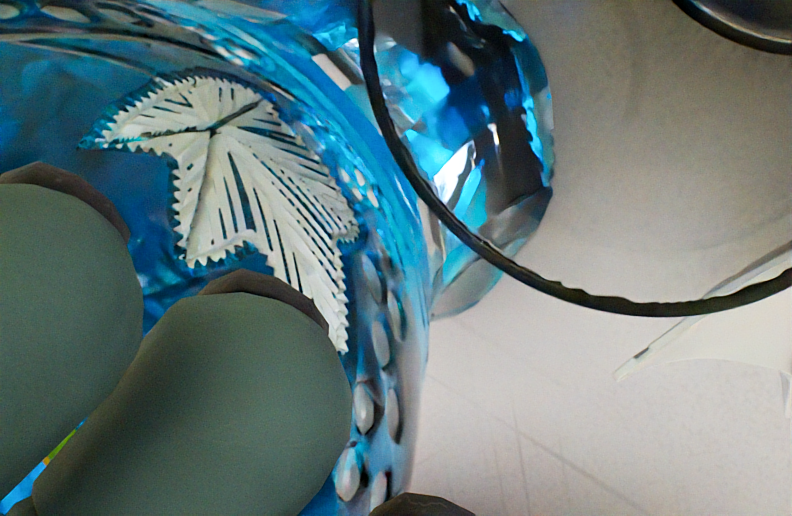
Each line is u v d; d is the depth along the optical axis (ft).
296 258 0.926
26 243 0.276
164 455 0.316
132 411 0.320
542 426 1.545
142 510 0.319
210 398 0.313
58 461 0.330
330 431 0.324
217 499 0.317
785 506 1.473
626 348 1.475
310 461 0.321
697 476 1.498
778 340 1.133
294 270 0.916
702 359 1.448
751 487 1.479
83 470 0.324
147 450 0.317
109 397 0.326
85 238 0.282
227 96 0.979
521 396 1.541
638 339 1.466
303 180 0.982
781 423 1.441
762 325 1.111
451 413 1.581
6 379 0.275
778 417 1.440
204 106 0.955
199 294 0.348
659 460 1.507
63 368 0.277
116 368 0.287
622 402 1.499
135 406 0.319
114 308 0.282
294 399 0.317
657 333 1.456
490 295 1.511
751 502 1.485
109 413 0.324
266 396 0.315
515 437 1.562
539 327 1.503
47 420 0.283
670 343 1.003
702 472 1.494
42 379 0.277
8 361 0.274
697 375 1.457
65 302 0.276
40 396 0.278
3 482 0.291
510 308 1.508
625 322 1.465
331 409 0.323
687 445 1.489
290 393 0.316
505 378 1.540
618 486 1.537
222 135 0.940
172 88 0.942
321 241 0.952
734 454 1.473
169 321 0.326
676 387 1.470
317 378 0.322
